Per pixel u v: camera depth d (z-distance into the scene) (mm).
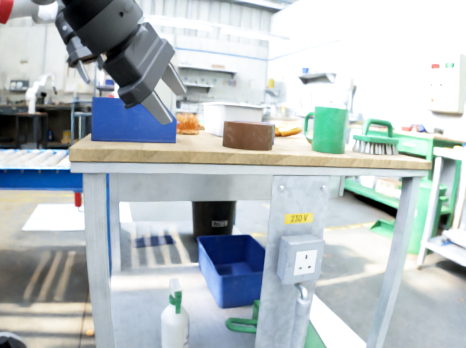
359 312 1442
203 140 725
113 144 530
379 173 683
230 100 6759
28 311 1184
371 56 3821
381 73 3666
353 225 2808
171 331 778
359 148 769
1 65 5063
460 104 2527
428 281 1742
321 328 1012
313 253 605
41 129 5508
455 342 1145
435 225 2105
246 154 558
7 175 1171
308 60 5310
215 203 1682
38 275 1489
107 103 559
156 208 2885
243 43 6716
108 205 1298
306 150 688
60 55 5454
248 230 2524
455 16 2543
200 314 1060
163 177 858
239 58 6685
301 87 5538
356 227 2755
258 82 6933
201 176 895
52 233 2050
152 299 1118
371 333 855
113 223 1245
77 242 1971
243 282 1101
